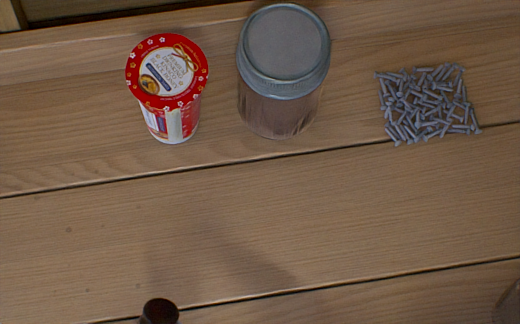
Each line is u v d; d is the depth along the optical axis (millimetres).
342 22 989
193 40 973
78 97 996
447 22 1027
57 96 996
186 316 932
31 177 970
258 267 949
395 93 998
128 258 948
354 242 958
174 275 944
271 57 865
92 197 965
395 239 960
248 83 885
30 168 972
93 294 936
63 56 960
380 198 973
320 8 956
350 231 962
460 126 992
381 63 1016
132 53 891
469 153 989
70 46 944
